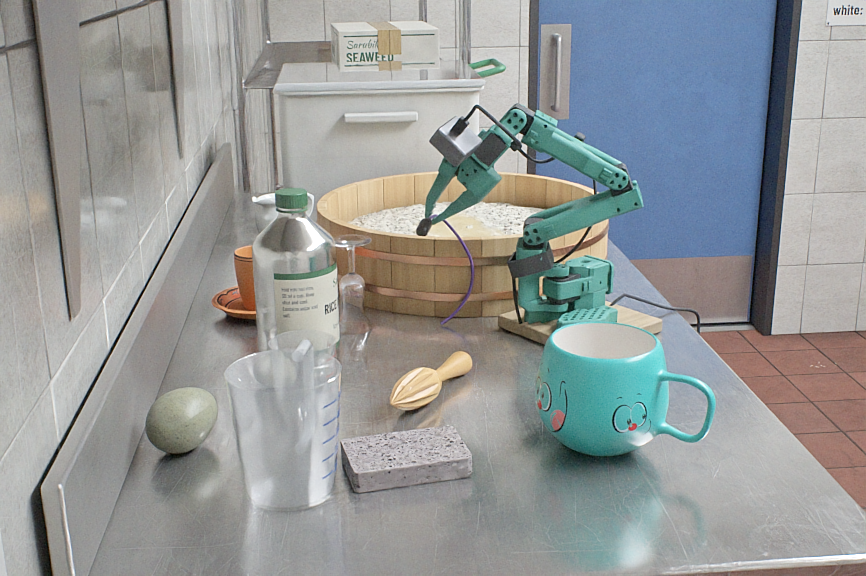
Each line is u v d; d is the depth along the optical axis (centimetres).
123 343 101.9
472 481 95.8
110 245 105.2
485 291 136.4
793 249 364.9
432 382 110.0
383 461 95.4
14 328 73.7
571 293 127.5
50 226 83.7
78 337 92.0
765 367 346.3
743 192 369.4
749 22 351.4
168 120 144.4
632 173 363.6
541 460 99.6
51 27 84.0
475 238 134.5
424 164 176.8
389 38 219.3
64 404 85.9
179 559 84.2
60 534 76.4
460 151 115.1
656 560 83.4
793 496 92.7
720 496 92.8
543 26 345.5
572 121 356.1
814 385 332.0
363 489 94.0
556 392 96.7
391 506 91.8
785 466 97.9
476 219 160.6
